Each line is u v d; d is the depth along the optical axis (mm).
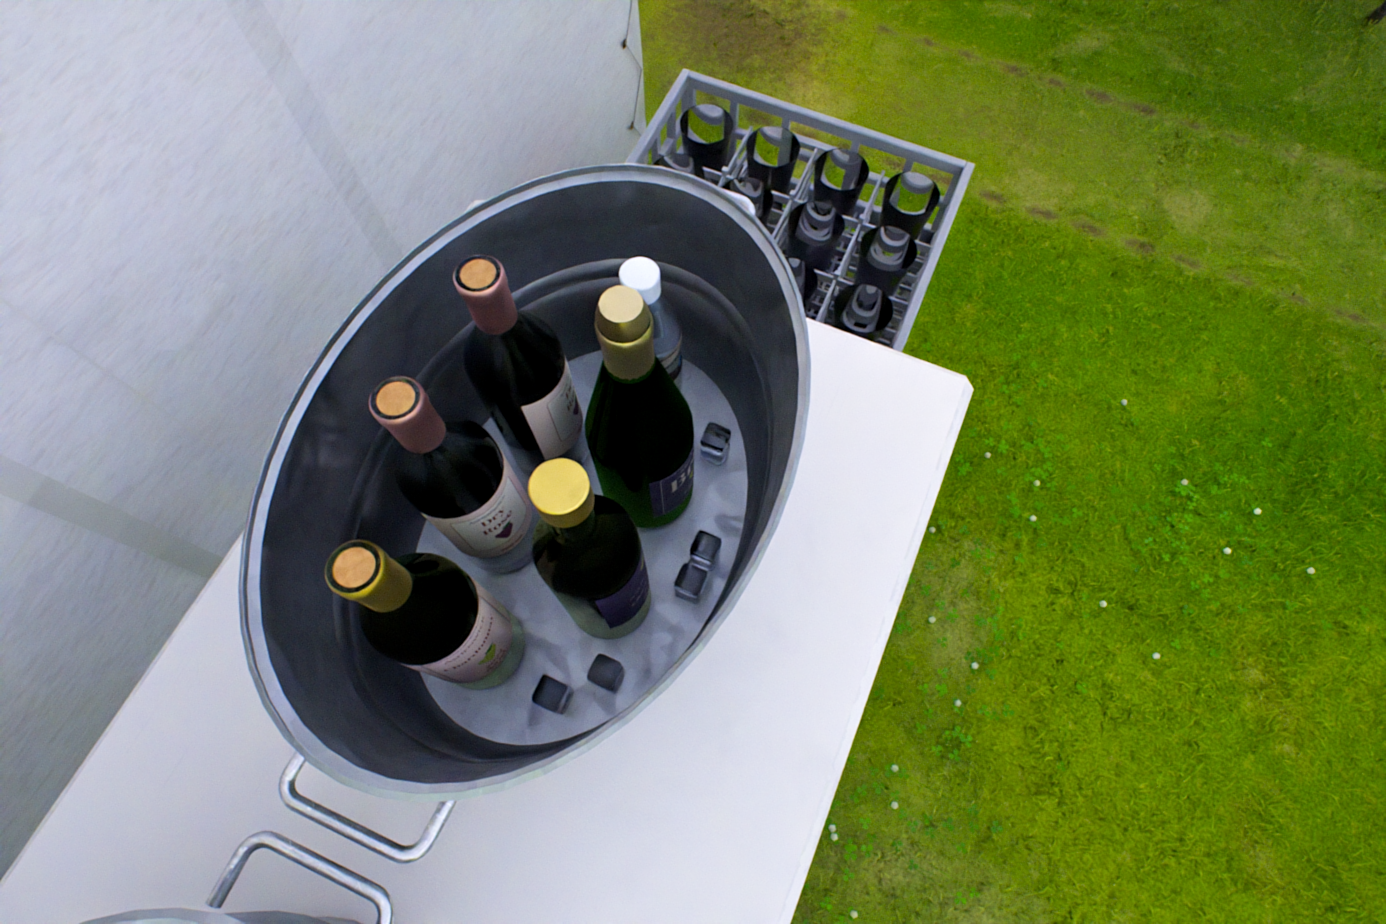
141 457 809
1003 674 1444
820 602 720
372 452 635
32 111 588
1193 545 1544
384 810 648
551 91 1298
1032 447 1599
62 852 632
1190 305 1757
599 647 695
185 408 838
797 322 576
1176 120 1966
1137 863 1329
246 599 490
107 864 630
